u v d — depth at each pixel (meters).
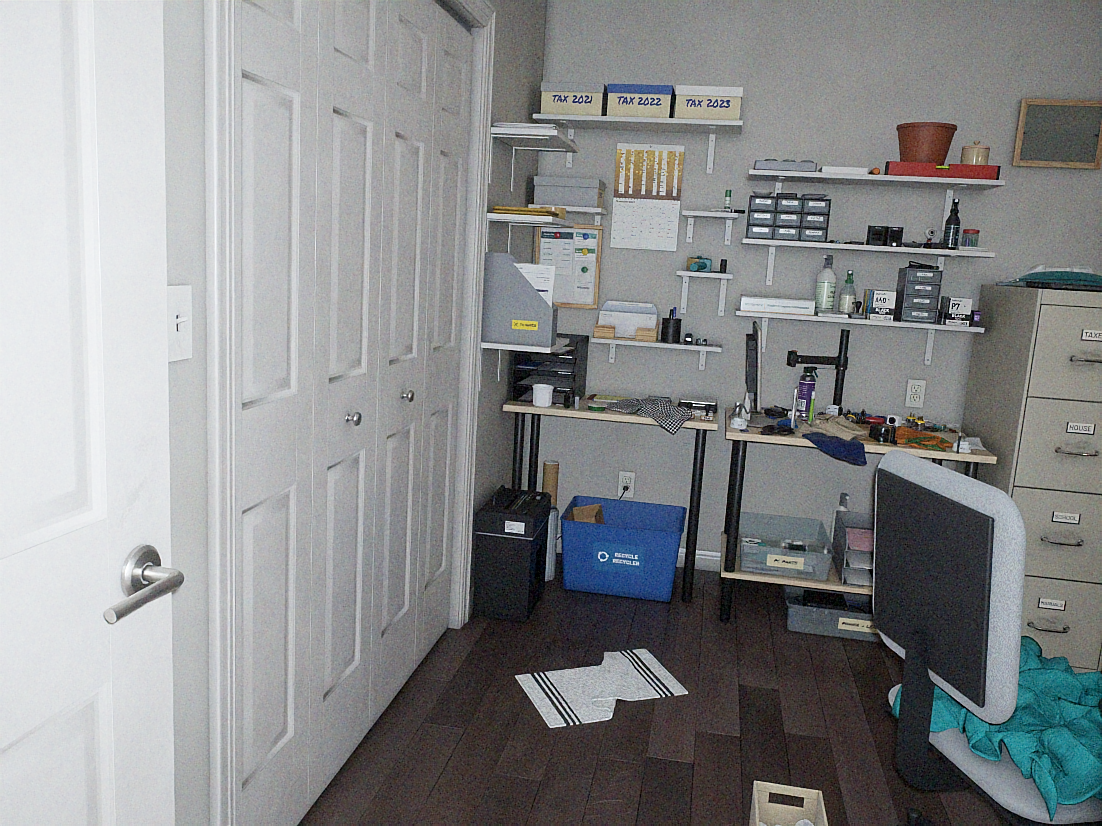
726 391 3.820
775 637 3.277
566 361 3.881
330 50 1.862
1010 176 3.488
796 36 3.549
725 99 3.410
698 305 3.785
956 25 3.439
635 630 3.264
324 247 1.916
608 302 3.841
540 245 3.859
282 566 1.860
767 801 2.092
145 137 0.993
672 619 3.384
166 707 1.132
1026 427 2.974
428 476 2.786
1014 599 1.451
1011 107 3.449
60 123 0.874
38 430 0.884
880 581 1.806
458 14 2.688
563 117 3.520
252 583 1.740
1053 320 2.907
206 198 1.413
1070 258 3.495
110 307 0.964
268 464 1.757
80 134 0.909
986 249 3.315
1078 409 2.936
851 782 2.376
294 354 1.832
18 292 0.844
